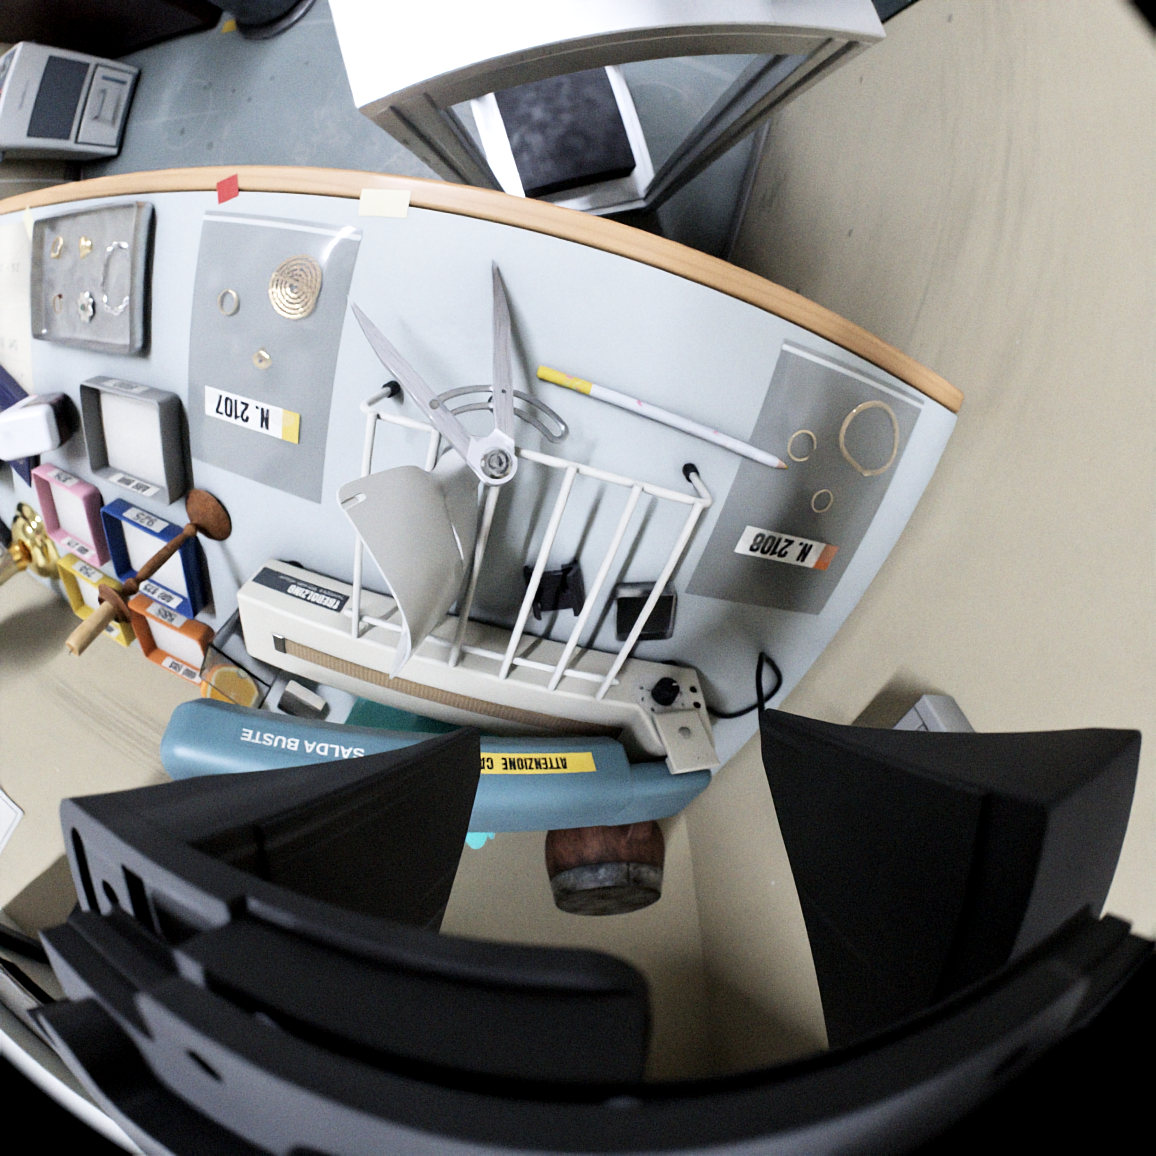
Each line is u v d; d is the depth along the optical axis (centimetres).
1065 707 12.8
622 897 32.4
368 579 38.4
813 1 13.5
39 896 14.2
